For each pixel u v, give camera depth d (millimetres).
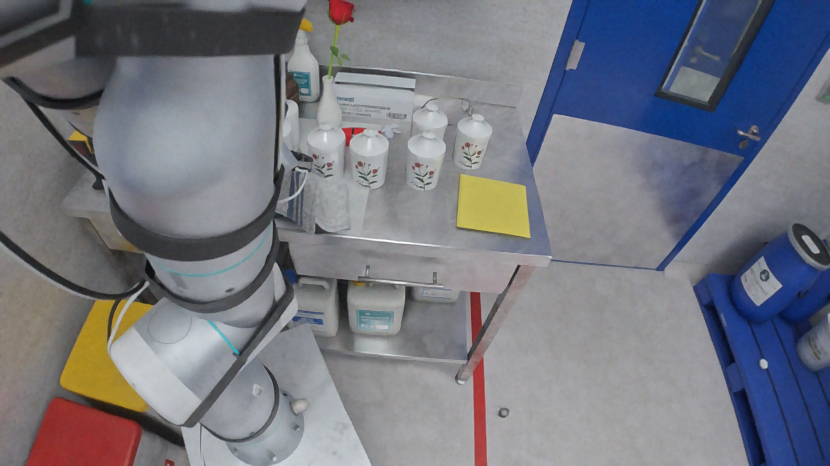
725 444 1404
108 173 160
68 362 823
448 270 937
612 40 1125
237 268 256
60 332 871
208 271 238
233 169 180
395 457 1335
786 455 1219
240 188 194
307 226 793
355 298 1244
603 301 1891
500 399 1523
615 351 1707
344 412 704
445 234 876
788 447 1243
